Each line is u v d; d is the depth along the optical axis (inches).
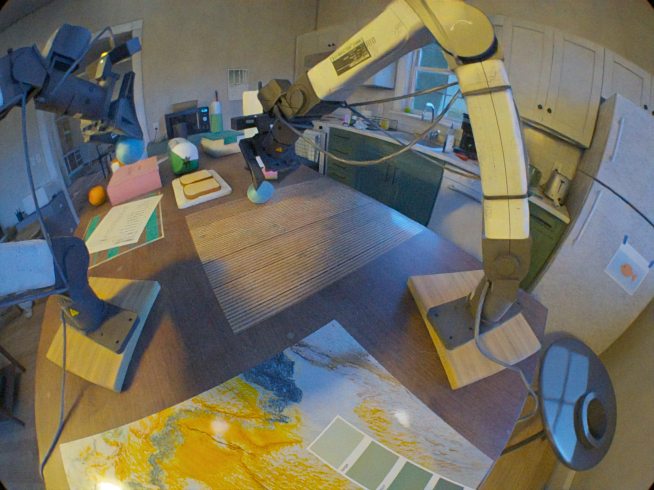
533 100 34.16
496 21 33.51
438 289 13.30
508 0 25.33
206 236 17.50
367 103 12.12
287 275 14.64
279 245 17.14
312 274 14.87
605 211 20.71
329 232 18.97
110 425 4.98
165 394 7.38
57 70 2.83
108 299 10.10
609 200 19.35
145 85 60.77
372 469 5.89
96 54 73.49
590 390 14.14
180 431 6.18
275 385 8.85
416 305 13.14
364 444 6.81
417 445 6.62
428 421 7.48
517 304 11.61
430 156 57.31
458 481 4.85
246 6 63.67
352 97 96.43
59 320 8.05
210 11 56.28
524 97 35.82
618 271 19.43
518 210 7.39
